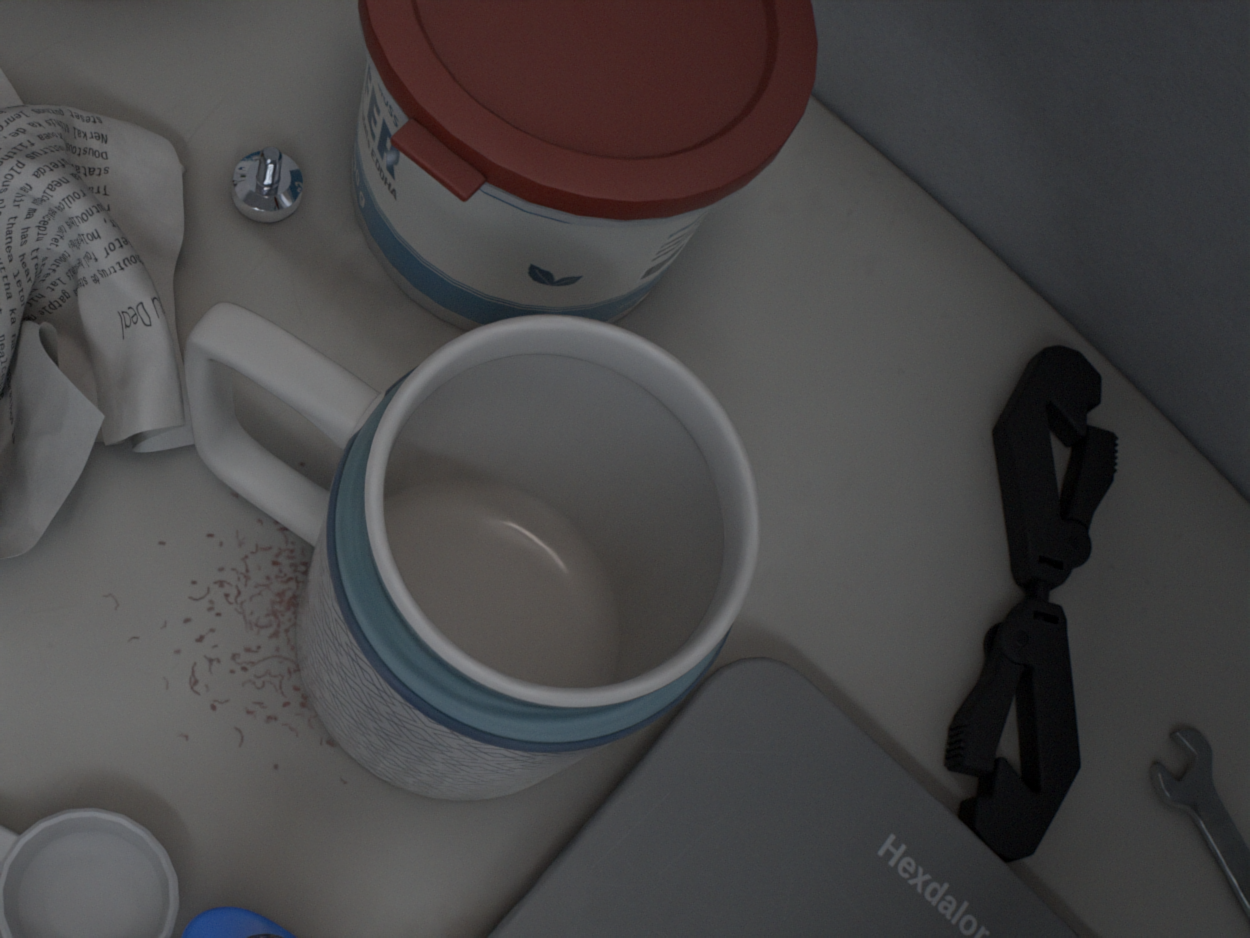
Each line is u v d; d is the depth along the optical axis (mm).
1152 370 441
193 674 419
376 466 309
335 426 338
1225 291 393
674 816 391
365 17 365
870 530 433
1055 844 405
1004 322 453
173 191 441
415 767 372
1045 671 408
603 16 366
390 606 313
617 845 389
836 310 453
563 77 361
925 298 455
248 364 342
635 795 392
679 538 360
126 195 433
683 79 362
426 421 369
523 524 424
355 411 336
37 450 400
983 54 409
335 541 326
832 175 467
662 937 381
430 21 365
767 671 402
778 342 450
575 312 425
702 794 392
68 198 391
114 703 417
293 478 411
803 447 440
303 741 414
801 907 383
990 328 452
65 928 396
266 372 341
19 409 410
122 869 400
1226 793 408
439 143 358
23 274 414
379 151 410
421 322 450
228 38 477
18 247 412
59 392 383
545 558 422
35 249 418
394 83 360
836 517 434
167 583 427
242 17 480
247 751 414
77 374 442
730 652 422
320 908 401
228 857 405
